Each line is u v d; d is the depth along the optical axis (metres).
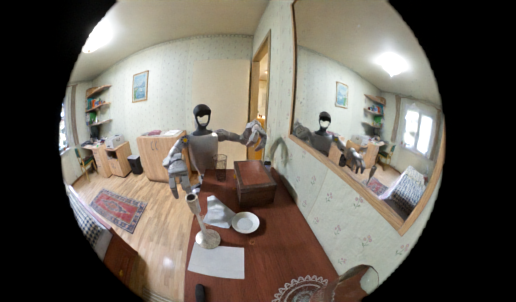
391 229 0.072
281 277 0.191
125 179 1.445
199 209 0.265
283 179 0.706
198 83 1.616
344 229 0.219
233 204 0.519
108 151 1.286
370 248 0.101
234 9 0.860
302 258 0.251
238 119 1.900
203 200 0.518
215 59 1.541
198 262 0.222
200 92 1.667
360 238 0.150
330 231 0.272
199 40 1.462
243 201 0.487
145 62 1.335
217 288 0.143
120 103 1.417
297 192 0.534
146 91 1.520
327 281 0.129
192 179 1.997
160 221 1.003
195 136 0.744
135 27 0.519
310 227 0.385
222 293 0.128
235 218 0.423
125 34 0.501
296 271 0.205
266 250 0.300
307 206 0.437
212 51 1.582
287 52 0.577
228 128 1.917
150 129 1.769
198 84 1.621
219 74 1.632
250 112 1.920
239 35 1.552
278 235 0.362
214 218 0.425
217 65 1.579
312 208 0.401
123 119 1.542
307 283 0.148
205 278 0.170
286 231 0.377
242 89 1.764
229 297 0.117
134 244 0.502
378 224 0.116
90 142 1.038
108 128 1.451
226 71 1.635
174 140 1.529
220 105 1.785
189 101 1.784
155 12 0.481
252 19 1.099
